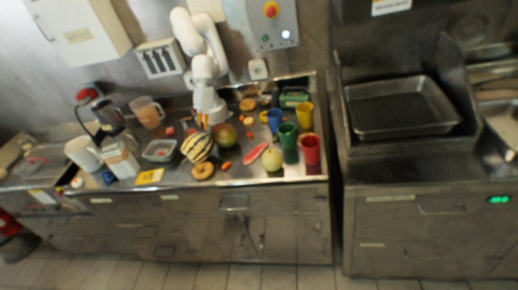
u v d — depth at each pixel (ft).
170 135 4.474
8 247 6.856
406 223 3.335
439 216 3.160
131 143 4.109
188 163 3.830
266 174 3.317
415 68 3.657
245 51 4.174
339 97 3.387
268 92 4.547
